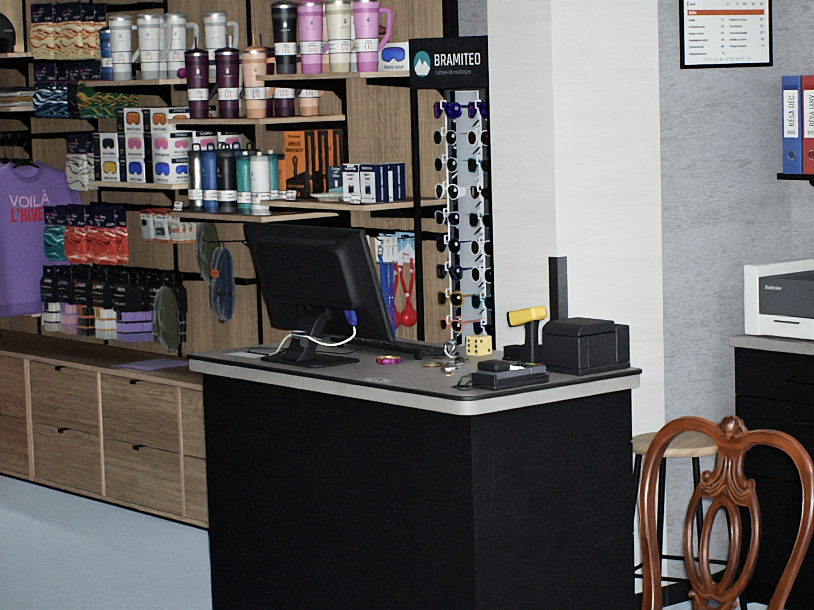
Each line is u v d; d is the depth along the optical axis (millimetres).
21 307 9237
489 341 5928
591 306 6650
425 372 5610
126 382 8597
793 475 6705
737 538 4424
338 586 5715
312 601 5816
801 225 7200
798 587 6731
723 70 6969
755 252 7129
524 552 5366
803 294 6635
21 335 9918
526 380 5313
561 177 6530
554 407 5399
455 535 5308
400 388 5362
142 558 7882
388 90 7759
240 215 7888
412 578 5460
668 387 6900
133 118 8404
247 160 7934
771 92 7128
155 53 8355
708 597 4479
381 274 7477
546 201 6556
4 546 8151
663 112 6800
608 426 5528
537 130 6558
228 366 5965
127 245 8850
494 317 6812
